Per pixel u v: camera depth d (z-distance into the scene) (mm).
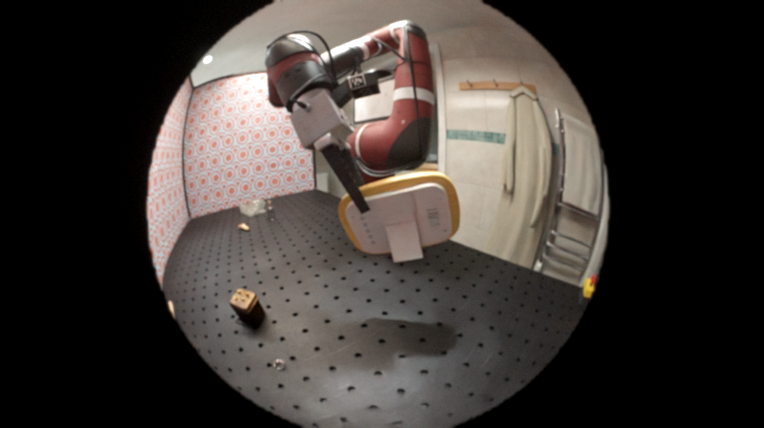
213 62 563
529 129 664
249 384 104
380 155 455
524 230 805
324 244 611
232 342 184
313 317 312
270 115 1054
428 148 423
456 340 248
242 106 877
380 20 820
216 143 825
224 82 677
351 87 203
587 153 353
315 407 113
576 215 561
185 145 617
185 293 225
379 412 118
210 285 314
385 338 272
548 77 435
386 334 282
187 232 581
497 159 981
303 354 220
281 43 168
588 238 458
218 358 117
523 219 795
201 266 375
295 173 1321
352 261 520
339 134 238
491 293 355
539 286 315
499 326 249
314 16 645
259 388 112
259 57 1015
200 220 759
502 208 934
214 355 116
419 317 318
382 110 555
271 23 529
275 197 1235
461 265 479
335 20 768
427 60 353
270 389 119
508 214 894
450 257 523
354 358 227
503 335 223
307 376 175
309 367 195
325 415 99
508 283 367
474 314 301
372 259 531
